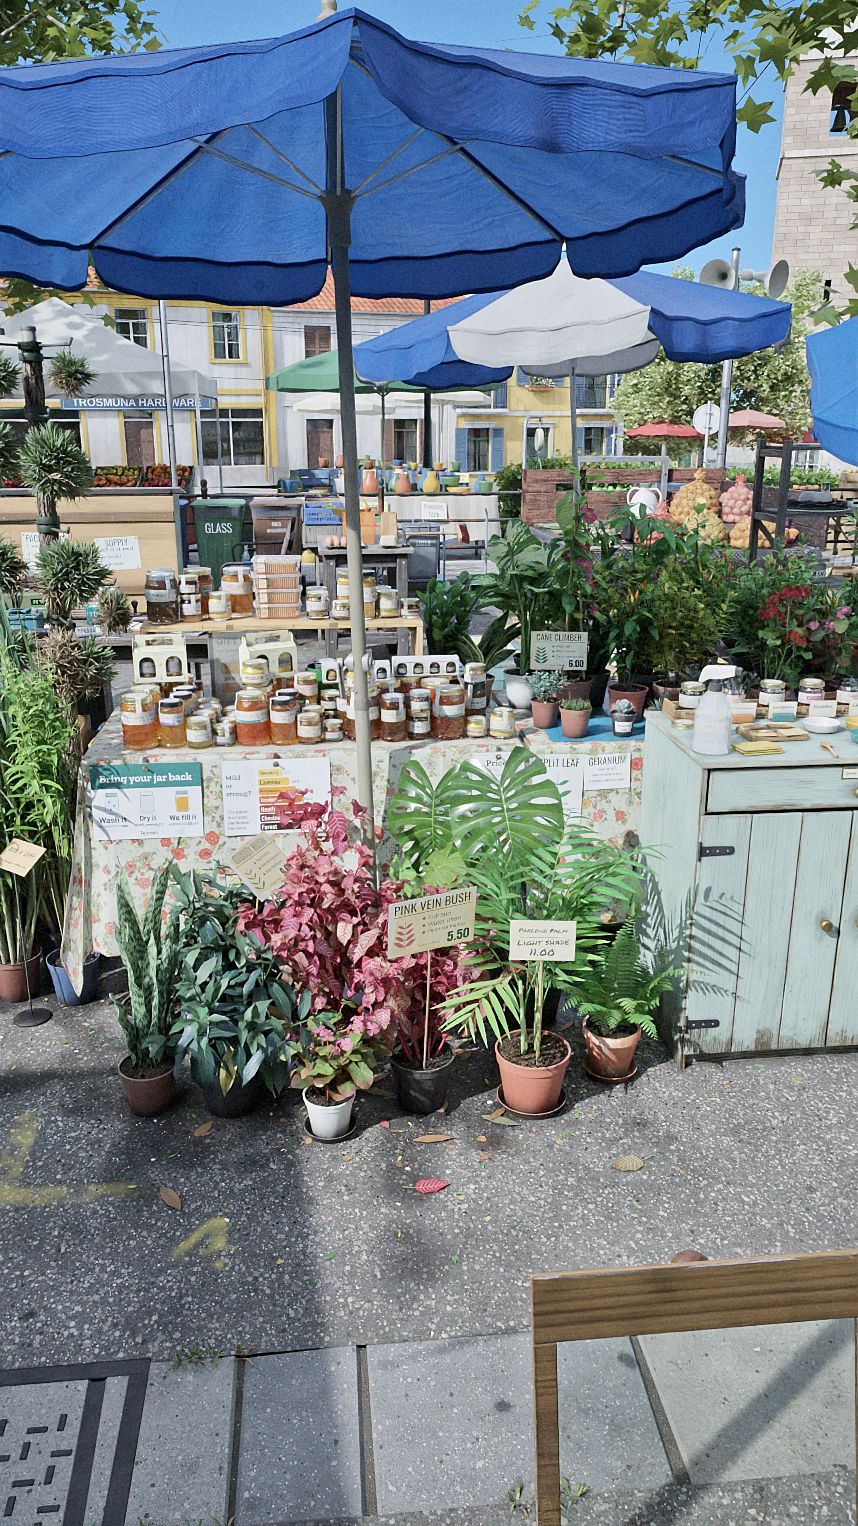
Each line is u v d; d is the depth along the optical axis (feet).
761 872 9.051
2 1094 9.295
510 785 9.337
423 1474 5.938
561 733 10.803
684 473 29.239
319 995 9.068
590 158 9.249
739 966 9.301
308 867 9.502
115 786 10.058
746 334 13.483
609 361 17.956
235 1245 7.582
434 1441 6.129
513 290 14.035
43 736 9.652
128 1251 7.531
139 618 16.794
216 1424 6.235
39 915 11.111
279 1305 7.067
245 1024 8.272
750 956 9.280
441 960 8.852
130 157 9.142
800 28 17.365
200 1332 6.859
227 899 9.461
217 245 11.007
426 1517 5.697
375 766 10.288
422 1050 9.098
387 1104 9.141
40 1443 6.127
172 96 6.019
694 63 30.630
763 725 9.503
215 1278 7.291
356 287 11.932
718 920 9.146
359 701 9.785
